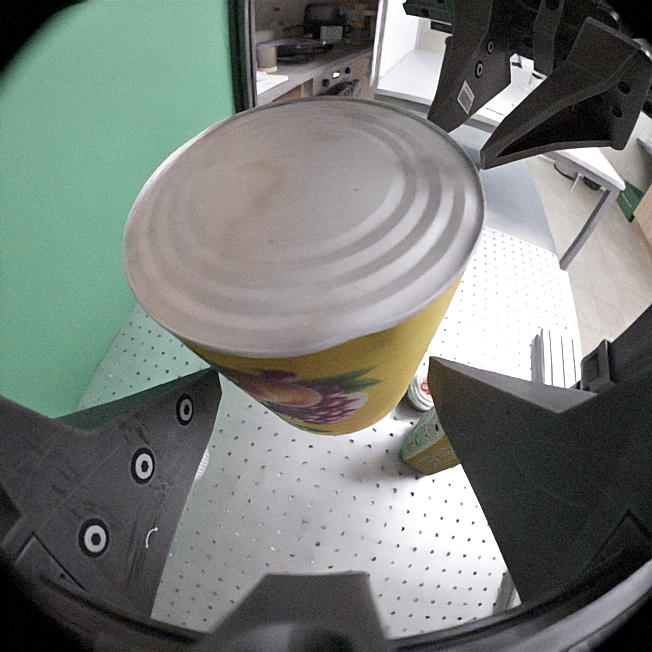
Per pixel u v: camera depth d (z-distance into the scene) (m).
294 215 0.053
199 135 0.071
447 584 0.307
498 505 0.057
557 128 0.090
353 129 0.066
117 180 0.376
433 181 0.056
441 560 0.328
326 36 1.421
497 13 0.071
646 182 2.265
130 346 0.474
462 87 0.087
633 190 2.418
